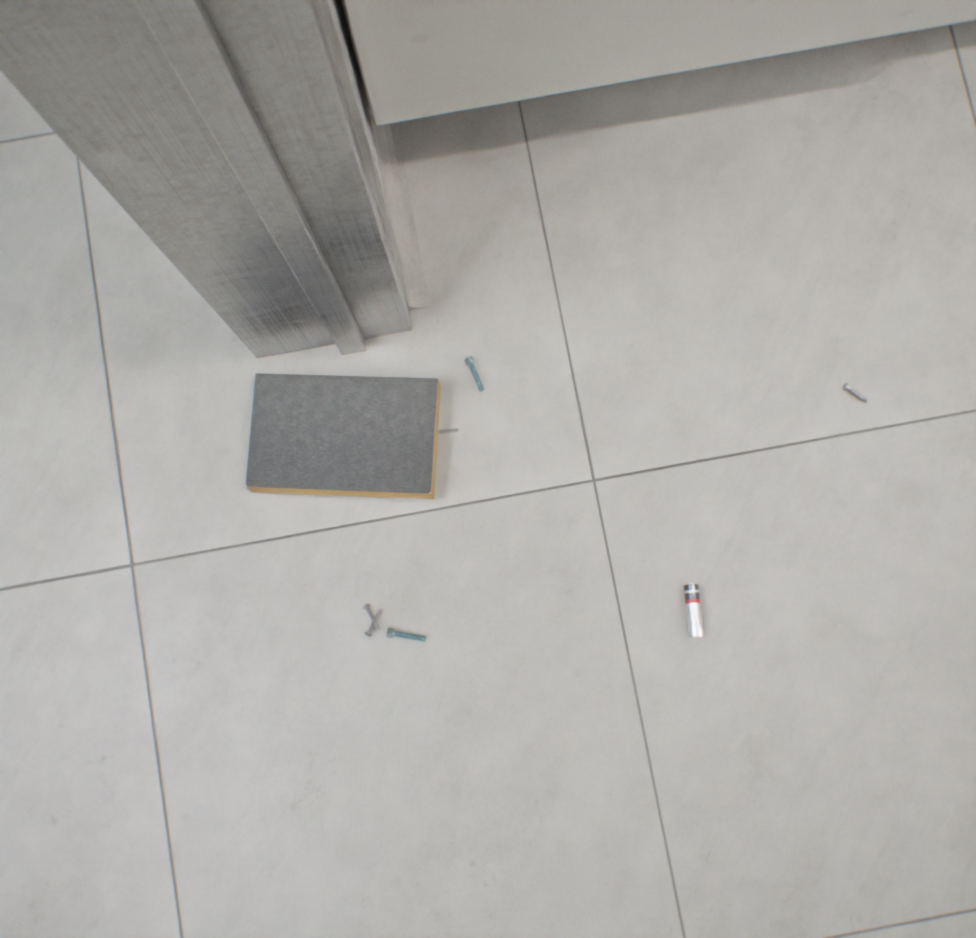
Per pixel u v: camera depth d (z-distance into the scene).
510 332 1.085
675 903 1.005
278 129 0.641
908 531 1.053
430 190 1.107
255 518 1.060
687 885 1.007
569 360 1.080
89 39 0.523
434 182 1.108
